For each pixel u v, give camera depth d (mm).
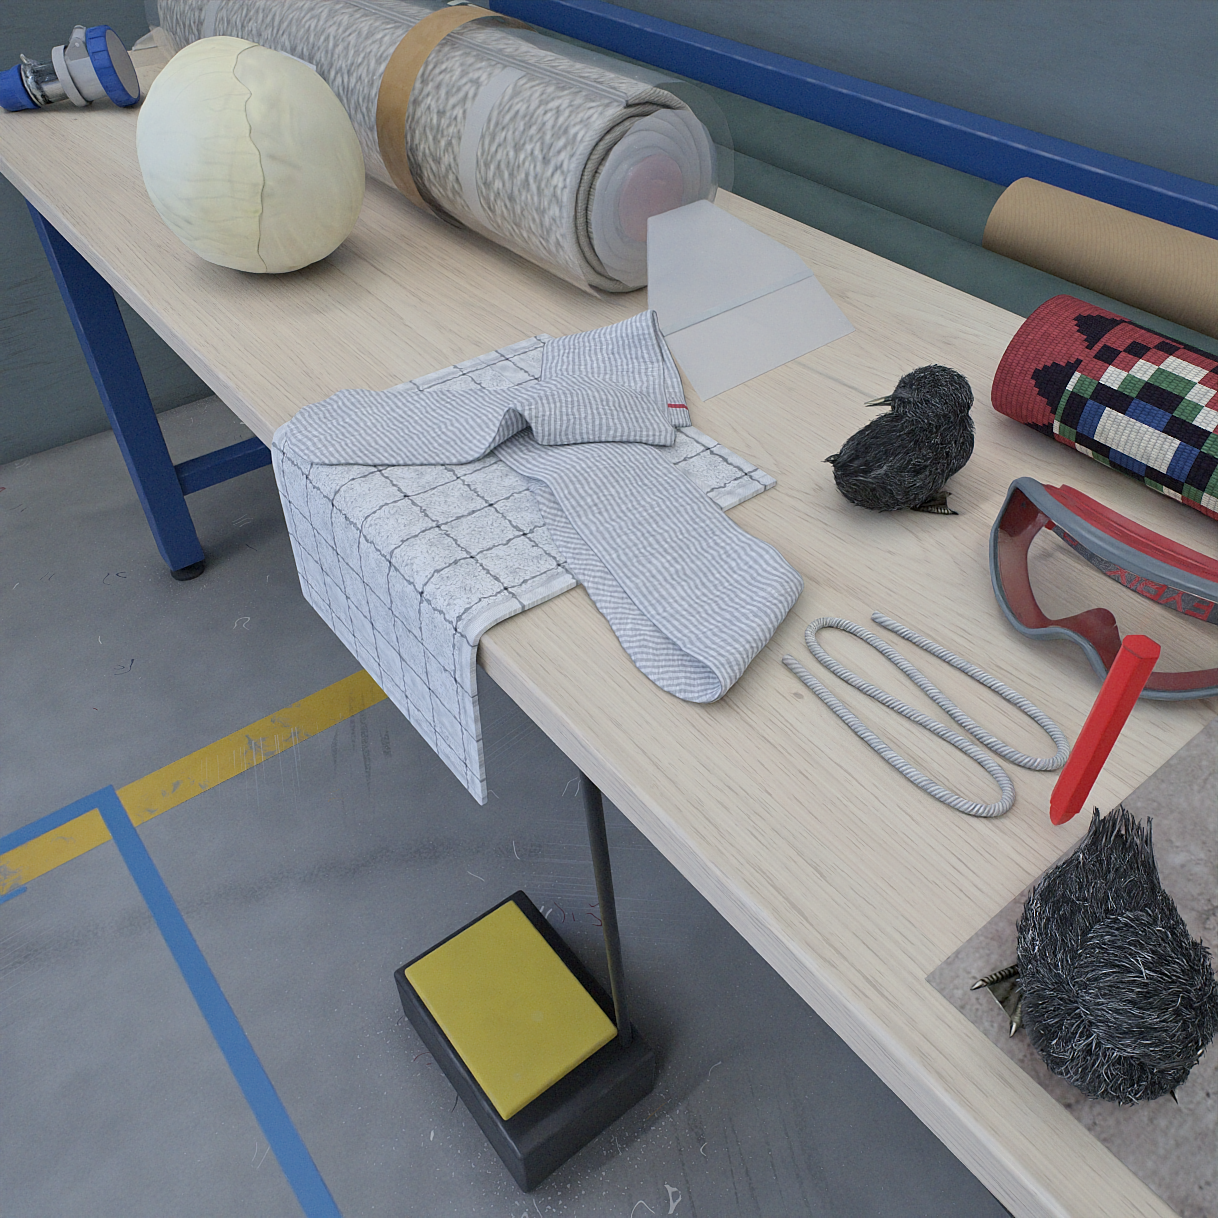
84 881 1367
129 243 951
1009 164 1119
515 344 799
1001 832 468
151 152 798
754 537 609
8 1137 1127
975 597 587
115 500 2000
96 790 1479
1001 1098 380
